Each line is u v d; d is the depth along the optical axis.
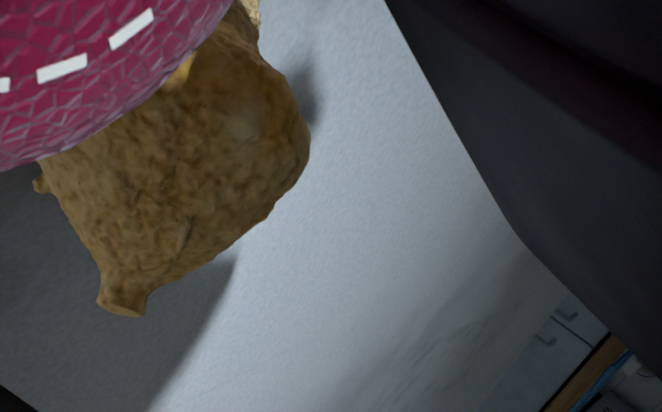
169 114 0.083
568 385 1.770
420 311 0.315
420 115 0.190
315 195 0.178
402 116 0.183
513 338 0.533
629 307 0.050
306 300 0.218
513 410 1.930
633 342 0.057
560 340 1.777
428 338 0.357
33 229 0.119
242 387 0.228
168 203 0.089
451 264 0.300
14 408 0.071
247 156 0.089
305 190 0.173
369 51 0.154
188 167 0.088
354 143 0.175
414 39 0.057
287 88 0.092
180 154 0.086
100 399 0.170
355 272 0.231
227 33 0.090
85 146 0.086
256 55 0.091
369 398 0.353
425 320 0.330
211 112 0.085
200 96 0.084
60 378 0.153
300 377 0.261
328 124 0.161
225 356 0.203
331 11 0.136
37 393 0.150
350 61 0.151
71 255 0.129
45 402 0.155
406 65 0.168
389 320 0.291
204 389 0.208
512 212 0.067
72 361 0.152
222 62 0.085
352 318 0.258
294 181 0.097
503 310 0.439
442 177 0.229
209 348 0.193
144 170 0.087
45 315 0.135
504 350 0.541
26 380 0.145
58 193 0.092
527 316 0.511
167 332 0.171
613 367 1.726
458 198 0.252
